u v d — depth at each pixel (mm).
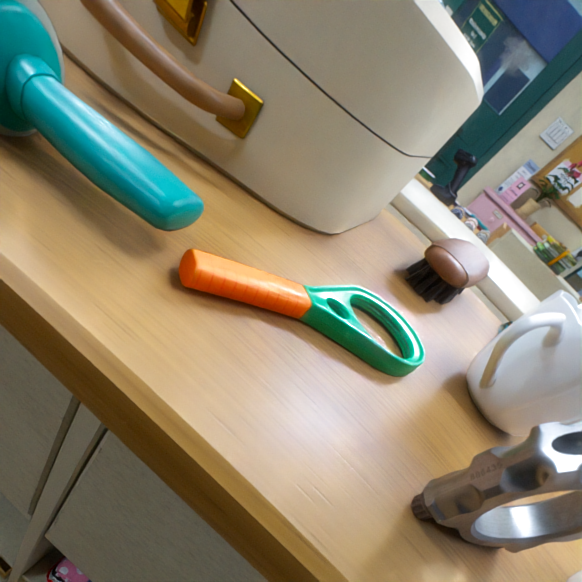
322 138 197
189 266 151
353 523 141
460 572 159
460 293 359
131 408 132
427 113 184
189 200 136
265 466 135
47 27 139
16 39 132
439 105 183
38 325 134
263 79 191
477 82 198
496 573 173
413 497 165
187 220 144
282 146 209
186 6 181
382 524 148
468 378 243
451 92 179
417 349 212
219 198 218
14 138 164
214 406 137
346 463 154
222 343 153
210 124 220
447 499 144
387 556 142
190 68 204
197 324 152
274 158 217
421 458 181
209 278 151
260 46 183
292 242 230
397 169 220
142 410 130
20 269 128
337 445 156
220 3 182
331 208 235
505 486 123
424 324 267
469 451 210
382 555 141
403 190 430
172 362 137
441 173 2622
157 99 224
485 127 2362
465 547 169
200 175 225
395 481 164
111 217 163
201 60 199
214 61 197
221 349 151
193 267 148
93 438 217
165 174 136
